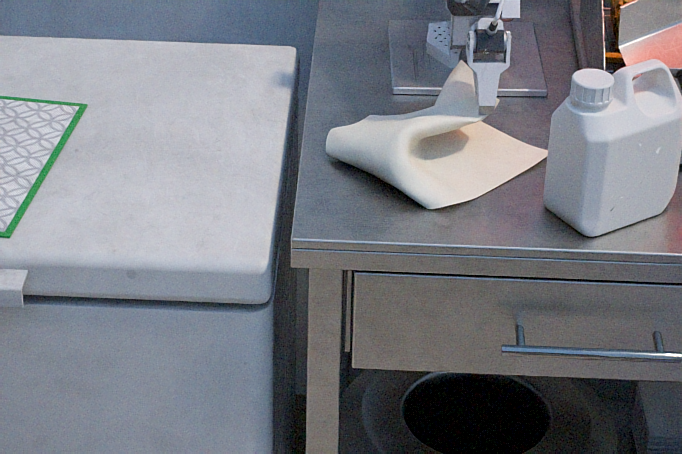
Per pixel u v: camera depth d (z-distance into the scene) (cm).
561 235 170.7
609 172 166.7
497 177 179.7
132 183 185.2
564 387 211.8
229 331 177.7
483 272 170.3
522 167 181.2
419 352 176.5
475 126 189.0
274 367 185.1
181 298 175.4
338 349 178.4
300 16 227.7
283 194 189.4
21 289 171.5
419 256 169.6
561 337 174.7
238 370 180.5
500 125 189.5
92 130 194.8
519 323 174.0
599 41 187.9
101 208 180.8
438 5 215.3
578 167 166.8
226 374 180.8
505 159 182.9
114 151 190.9
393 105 192.9
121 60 209.6
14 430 186.2
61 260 173.6
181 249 174.5
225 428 184.8
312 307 175.6
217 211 180.7
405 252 169.5
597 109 164.7
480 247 168.8
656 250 168.7
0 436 186.8
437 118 178.3
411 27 207.7
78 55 210.5
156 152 190.9
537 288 171.6
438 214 173.6
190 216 179.8
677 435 231.4
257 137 194.2
